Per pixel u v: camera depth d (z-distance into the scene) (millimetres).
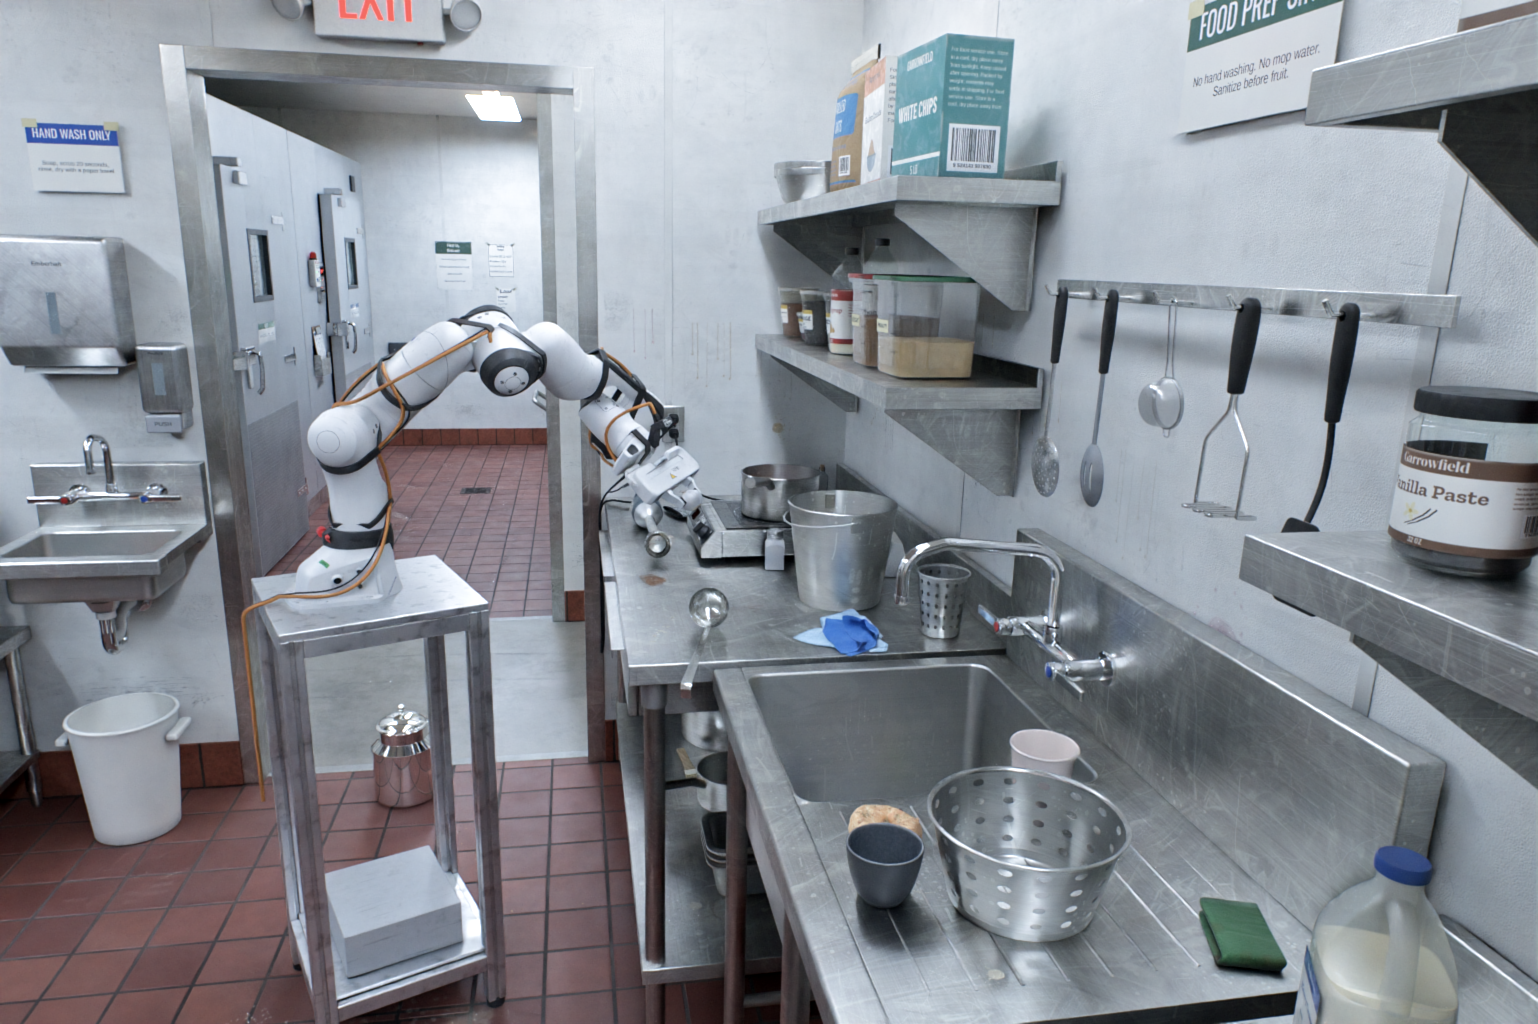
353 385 2013
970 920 1150
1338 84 738
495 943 2252
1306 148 1204
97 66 2672
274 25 2720
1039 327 1903
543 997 2322
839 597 2155
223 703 3145
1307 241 1206
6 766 2942
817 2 2946
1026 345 1960
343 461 1938
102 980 2343
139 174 2751
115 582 2662
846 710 1876
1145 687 1470
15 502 2899
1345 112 732
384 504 2061
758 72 2965
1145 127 1539
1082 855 1227
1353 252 1136
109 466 2828
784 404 3224
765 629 2055
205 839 2914
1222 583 1381
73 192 2734
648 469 2209
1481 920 993
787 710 1854
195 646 3087
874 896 1157
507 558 5696
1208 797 1328
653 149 2966
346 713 3731
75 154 2703
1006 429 1986
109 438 2901
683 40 2907
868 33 2933
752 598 2243
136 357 2771
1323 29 1158
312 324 6694
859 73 2420
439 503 6926
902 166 1954
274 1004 2280
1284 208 1244
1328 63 1151
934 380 1949
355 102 7787
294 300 6273
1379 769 1042
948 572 2305
